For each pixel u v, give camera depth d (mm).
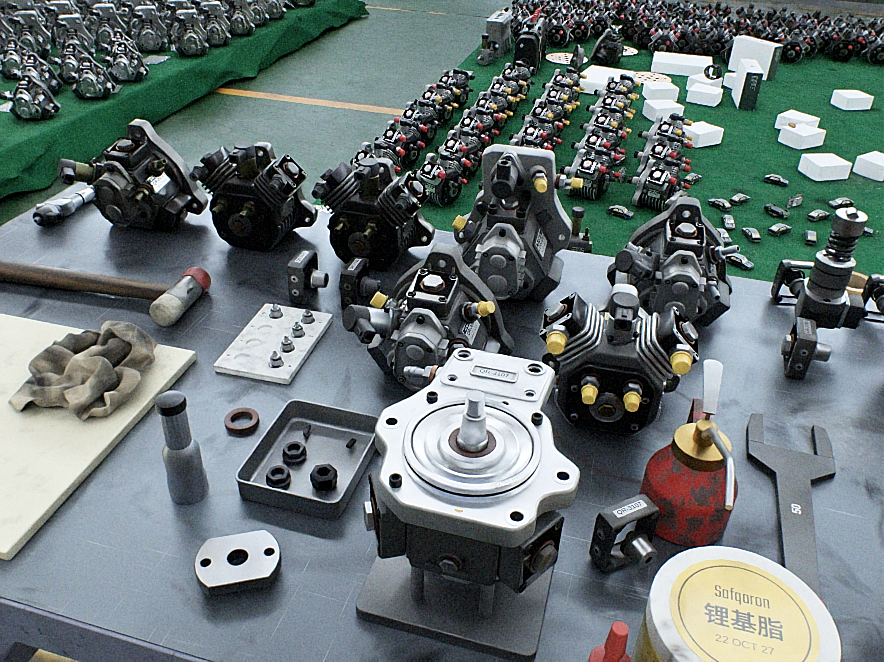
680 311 895
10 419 752
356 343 903
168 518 668
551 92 2750
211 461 730
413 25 4848
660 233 935
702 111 3036
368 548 648
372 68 3960
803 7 5862
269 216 1043
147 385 804
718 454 630
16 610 592
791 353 899
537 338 925
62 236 1106
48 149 2590
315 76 3801
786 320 979
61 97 2909
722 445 520
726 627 469
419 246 1089
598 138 2372
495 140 2670
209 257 1068
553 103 2594
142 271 1029
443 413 576
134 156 1055
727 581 498
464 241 1026
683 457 635
